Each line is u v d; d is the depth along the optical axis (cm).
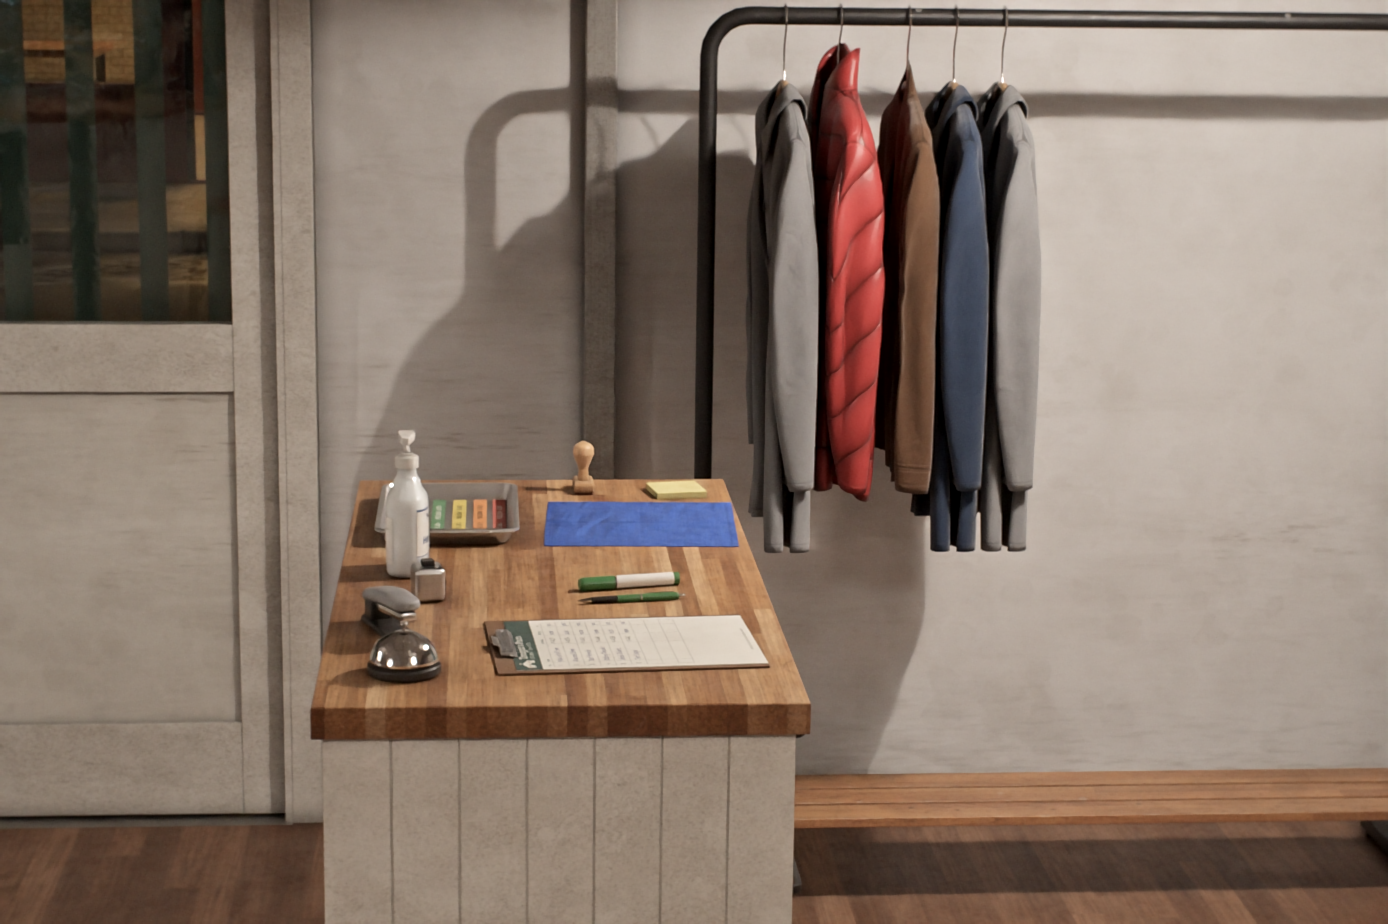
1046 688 537.6
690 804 303.6
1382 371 529.1
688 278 514.3
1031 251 450.6
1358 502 534.4
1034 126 513.2
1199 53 513.0
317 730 297.1
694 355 517.6
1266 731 543.3
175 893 488.9
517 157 506.8
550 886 304.4
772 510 459.3
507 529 369.1
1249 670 540.5
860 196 447.5
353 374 513.4
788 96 454.1
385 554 364.5
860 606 531.0
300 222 501.6
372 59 501.0
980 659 534.7
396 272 509.9
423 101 503.3
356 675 308.8
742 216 512.6
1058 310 521.0
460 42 501.6
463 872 303.2
